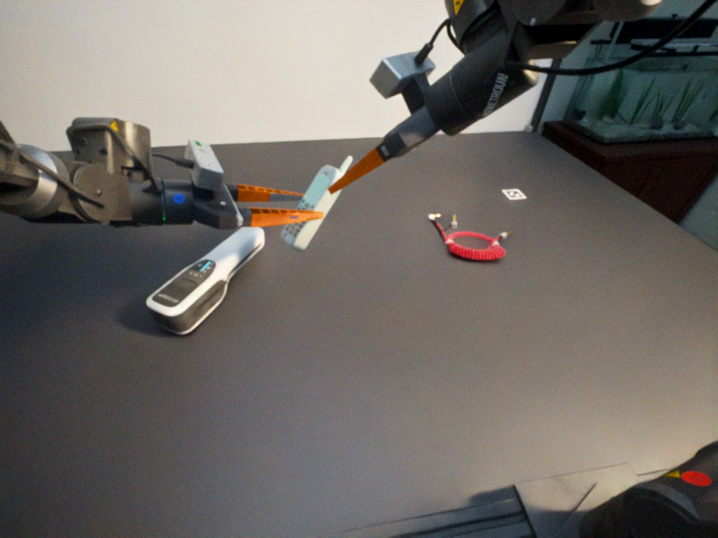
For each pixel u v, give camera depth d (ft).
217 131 3.384
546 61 3.437
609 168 4.860
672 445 1.293
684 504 0.631
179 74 3.023
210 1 2.733
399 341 1.640
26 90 2.926
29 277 1.939
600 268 2.072
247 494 1.153
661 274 2.038
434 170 3.069
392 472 1.210
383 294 1.878
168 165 3.068
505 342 1.645
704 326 1.738
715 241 5.646
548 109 5.752
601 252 2.192
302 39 2.996
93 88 2.992
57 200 0.874
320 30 2.973
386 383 1.471
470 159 3.263
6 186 0.816
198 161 1.200
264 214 1.402
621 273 2.040
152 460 1.228
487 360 1.566
